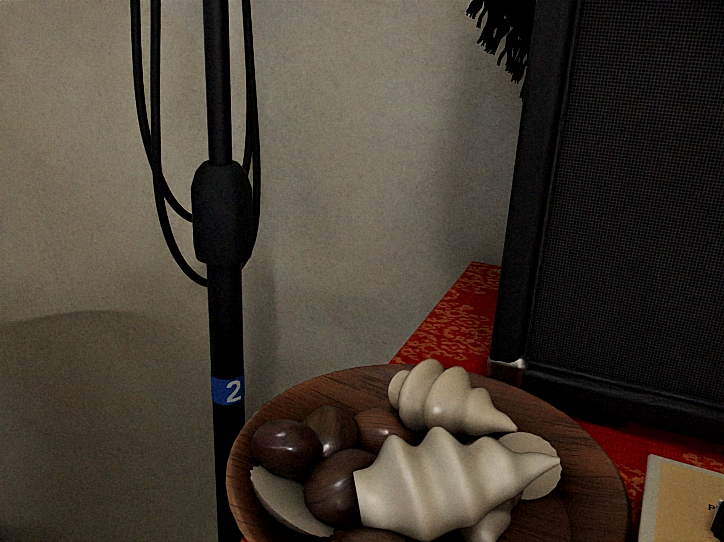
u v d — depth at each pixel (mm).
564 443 335
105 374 936
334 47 648
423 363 333
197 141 747
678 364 362
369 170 676
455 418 313
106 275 872
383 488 264
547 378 385
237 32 684
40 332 962
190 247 801
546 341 388
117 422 960
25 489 1109
